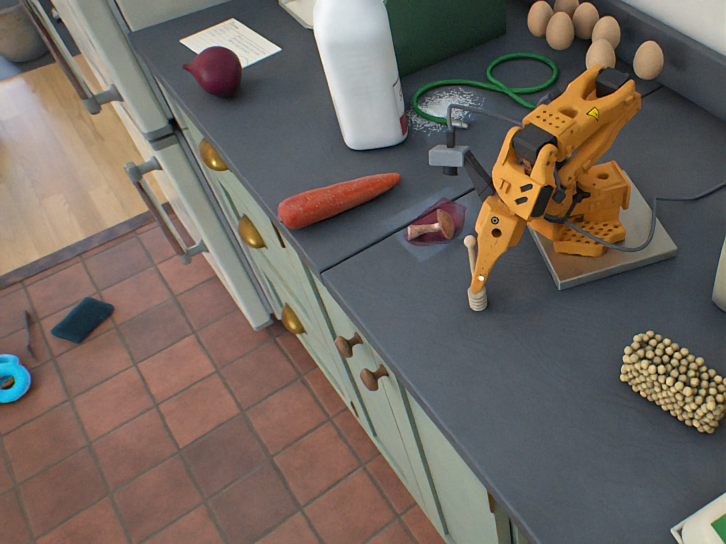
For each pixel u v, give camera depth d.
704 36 0.950
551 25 0.977
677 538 0.537
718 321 0.725
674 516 0.583
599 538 0.569
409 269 0.770
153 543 1.433
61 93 2.537
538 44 1.104
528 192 0.632
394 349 0.696
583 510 0.585
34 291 1.892
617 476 0.606
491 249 0.644
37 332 1.798
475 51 1.087
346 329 1.019
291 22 1.142
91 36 1.112
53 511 1.477
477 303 0.721
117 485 1.518
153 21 1.158
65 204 2.131
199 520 1.467
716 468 0.613
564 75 1.043
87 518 1.467
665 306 0.738
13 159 2.276
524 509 0.585
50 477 1.528
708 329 0.718
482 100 0.996
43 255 1.984
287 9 1.059
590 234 0.716
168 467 1.548
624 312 0.732
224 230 1.510
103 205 2.130
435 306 0.735
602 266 0.756
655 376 0.624
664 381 0.619
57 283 1.913
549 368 0.683
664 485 0.601
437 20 1.012
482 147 0.921
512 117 0.968
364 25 0.783
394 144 0.914
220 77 0.945
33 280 1.919
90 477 1.530
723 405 0.616
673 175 0.886
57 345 1.770
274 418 1.635
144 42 1.093
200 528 1.456
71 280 1.921
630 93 0.684
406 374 0.676
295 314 1.432
